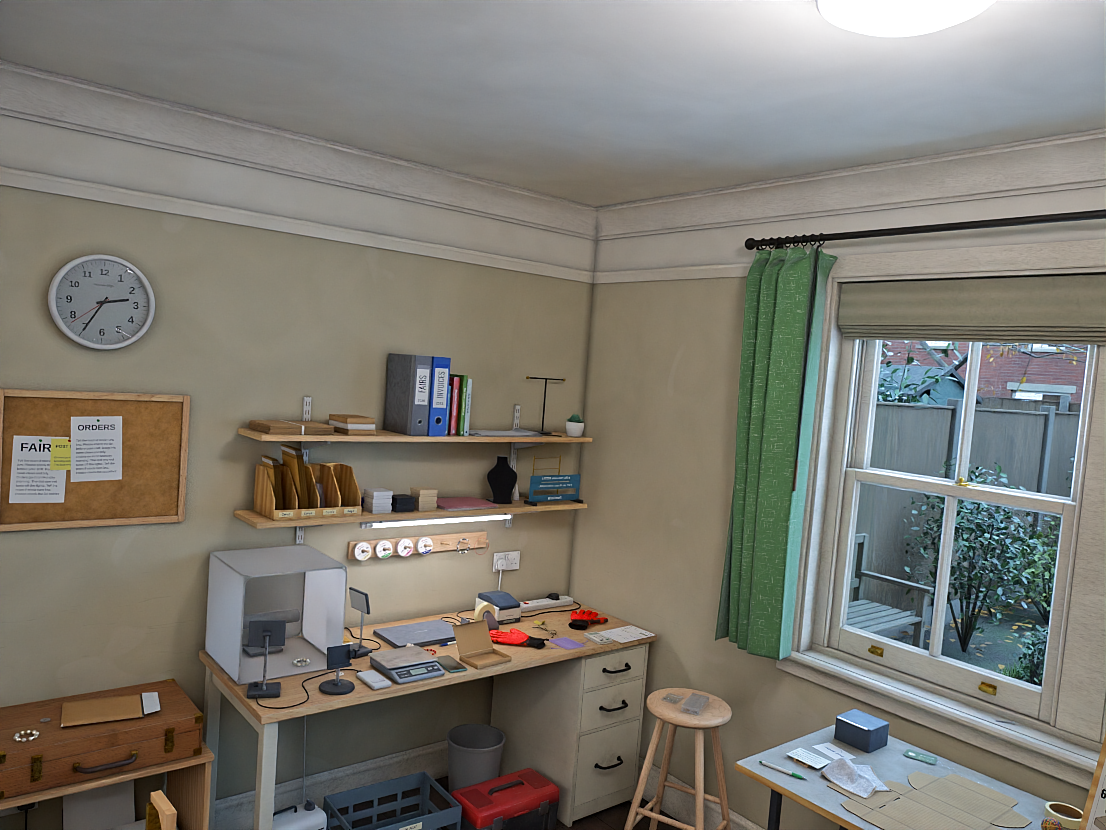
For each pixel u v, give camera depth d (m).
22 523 2.577
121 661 2.814
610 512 3.853
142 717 2.523
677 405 3.542
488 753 3.412
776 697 3.127
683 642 3.491
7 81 2.415
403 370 3.213
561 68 2.076
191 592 2.938
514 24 1.830
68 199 2.585
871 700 2.812
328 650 2.677
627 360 3.784
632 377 3.757
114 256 2.681
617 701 3.462
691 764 3.445
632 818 3.011
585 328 3.973
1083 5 1.547
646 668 3.555
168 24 1.984
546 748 3.476
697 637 3.432
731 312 3.326
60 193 2.564
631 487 3.749
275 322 3.031
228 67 2.260
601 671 3.385
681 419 3.523
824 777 2.330
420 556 3.518
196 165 2.809
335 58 2.128
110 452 2.716
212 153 2.823
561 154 2.907
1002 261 2.508
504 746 3.707
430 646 3.177
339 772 3.364
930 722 2.654
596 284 3.958
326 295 3.143
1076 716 2.413
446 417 3.253
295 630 3.158
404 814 3.286
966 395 2.744
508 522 3.796
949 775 2.395
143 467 2.785
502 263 3.617
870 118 2.275
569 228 3.827
